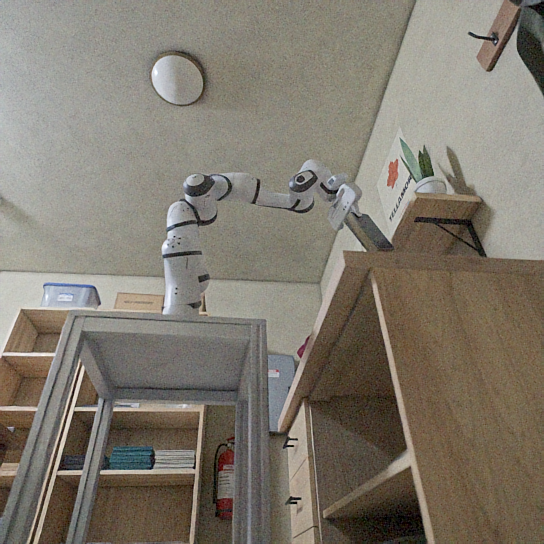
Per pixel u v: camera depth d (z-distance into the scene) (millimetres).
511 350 767
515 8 1240
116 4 1973
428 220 1455
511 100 1272
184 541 2521
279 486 2792
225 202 3025
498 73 1342
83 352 1005
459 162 1553
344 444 1358
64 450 2446
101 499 2607
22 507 703
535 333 798
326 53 2189
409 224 1475
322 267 3696
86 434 2824
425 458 629
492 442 656
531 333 796
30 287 3520
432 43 1814
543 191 1124
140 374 1212
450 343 762
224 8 2002
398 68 2191
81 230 3214
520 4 1058
